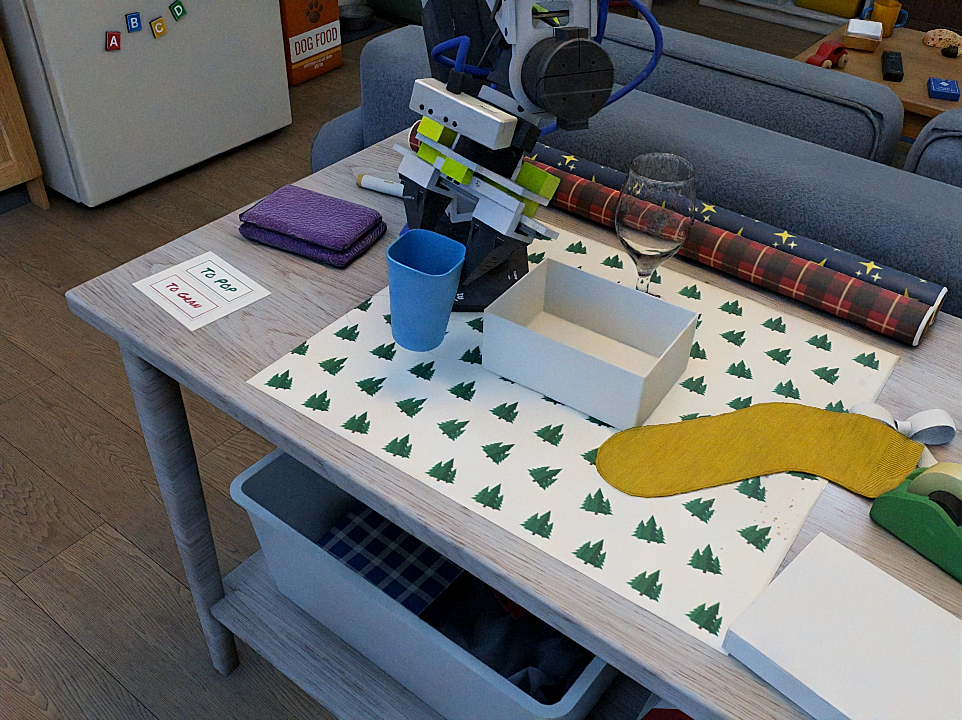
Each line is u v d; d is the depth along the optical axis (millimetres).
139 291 983
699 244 1036
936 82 2241
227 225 1097
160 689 1409
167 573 1582
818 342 947
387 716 1193
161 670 1435
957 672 617
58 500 1706
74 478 1751
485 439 817
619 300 906
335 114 3111
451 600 1296
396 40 1419
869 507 766
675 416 849
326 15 3277
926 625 646
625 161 1207
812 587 669
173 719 1371
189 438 1130
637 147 1194
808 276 976
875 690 604
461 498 760
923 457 811
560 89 690
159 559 1605
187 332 928
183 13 2449
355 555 1292
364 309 969
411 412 842
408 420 834
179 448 1123
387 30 3787
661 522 746
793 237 1029
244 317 952
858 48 2457
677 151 1168
